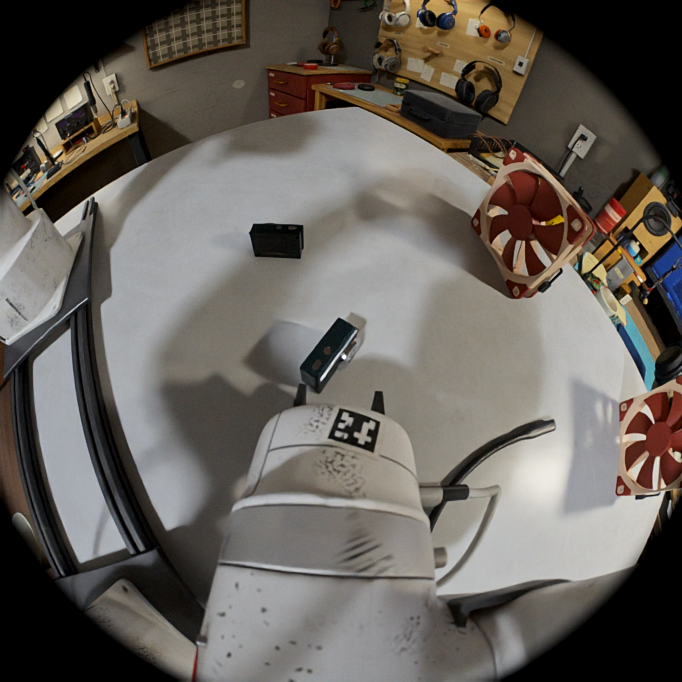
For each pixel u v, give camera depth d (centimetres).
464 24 41.0
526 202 20.1
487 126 74.9
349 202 28.2
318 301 22.2
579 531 14.3
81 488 13.0
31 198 12.1
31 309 14.4
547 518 15.3
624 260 38.0
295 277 23.0
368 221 27.0
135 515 12.8
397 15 49.4
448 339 21.7
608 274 44.3
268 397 18.6
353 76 94.8
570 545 13.8
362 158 33.4
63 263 17.4
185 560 12.7
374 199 28.9
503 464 17.5
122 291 21.1
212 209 26.5
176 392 17.9
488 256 26.8
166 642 6.3
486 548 14.5
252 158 31.9
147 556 10.4
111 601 7.3
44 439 13.7
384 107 75.1
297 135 36.1
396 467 9.5
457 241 27.2
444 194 31.3
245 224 25.5
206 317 20.7
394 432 11.1
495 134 74.6
